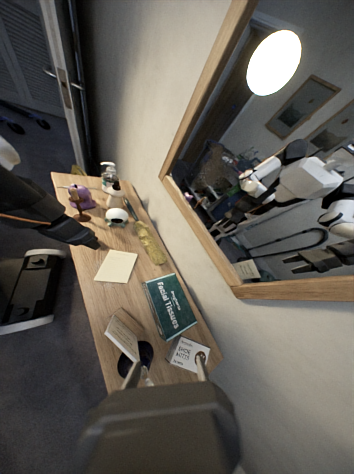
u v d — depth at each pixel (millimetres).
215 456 77
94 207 588
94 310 396
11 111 1649
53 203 222
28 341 755
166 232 626
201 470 72
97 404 740
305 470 351
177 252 592
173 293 464
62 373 746
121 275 476
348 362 226
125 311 428
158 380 374
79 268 438
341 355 231
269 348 343
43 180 1332
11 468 558
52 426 648
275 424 394
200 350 428
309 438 319
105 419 97
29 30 1331
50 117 1912
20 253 949
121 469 73
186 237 508
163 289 456
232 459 94
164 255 574
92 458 78
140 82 488
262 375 385
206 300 510
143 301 467
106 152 1099
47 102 1822
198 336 484
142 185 704
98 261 475
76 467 87
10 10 1220
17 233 1004
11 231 995
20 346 734
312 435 311
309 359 274
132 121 611
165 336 384
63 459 616
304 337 271
